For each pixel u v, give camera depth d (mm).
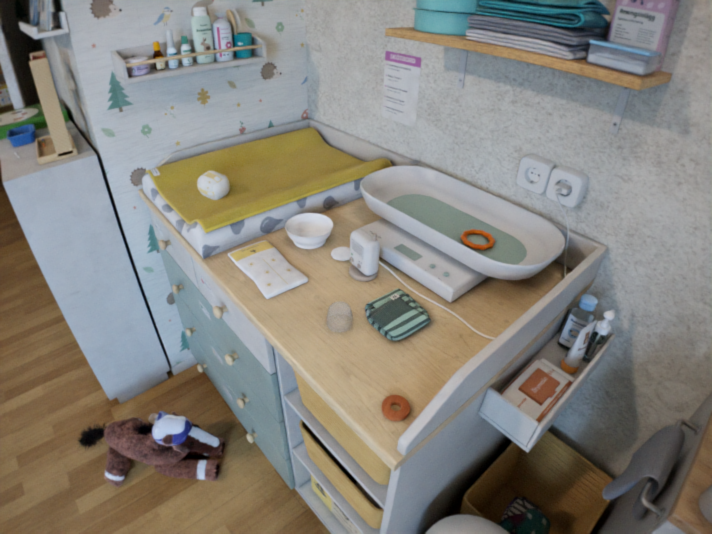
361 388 718
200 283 1157
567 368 903
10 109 3687
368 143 1427
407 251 991
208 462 1424
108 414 1627
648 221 844
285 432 1127
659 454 688
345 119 1500
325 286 942
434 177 1216
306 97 1620
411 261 960
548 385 827
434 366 761
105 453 1483
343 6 1286
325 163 1409
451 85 1106
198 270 1119
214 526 1300
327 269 994
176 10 1154
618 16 669
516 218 1052
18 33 2015
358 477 849
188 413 1660
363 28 1261
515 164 1052
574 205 935
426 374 745
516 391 825
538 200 1041
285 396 1013
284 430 1118
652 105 751
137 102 1213
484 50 767
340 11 1305
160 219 1203
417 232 994
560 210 1003
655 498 721
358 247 924
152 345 1655
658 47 641
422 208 1147
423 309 862
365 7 1220
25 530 1204
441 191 1205
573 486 1207
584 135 886
